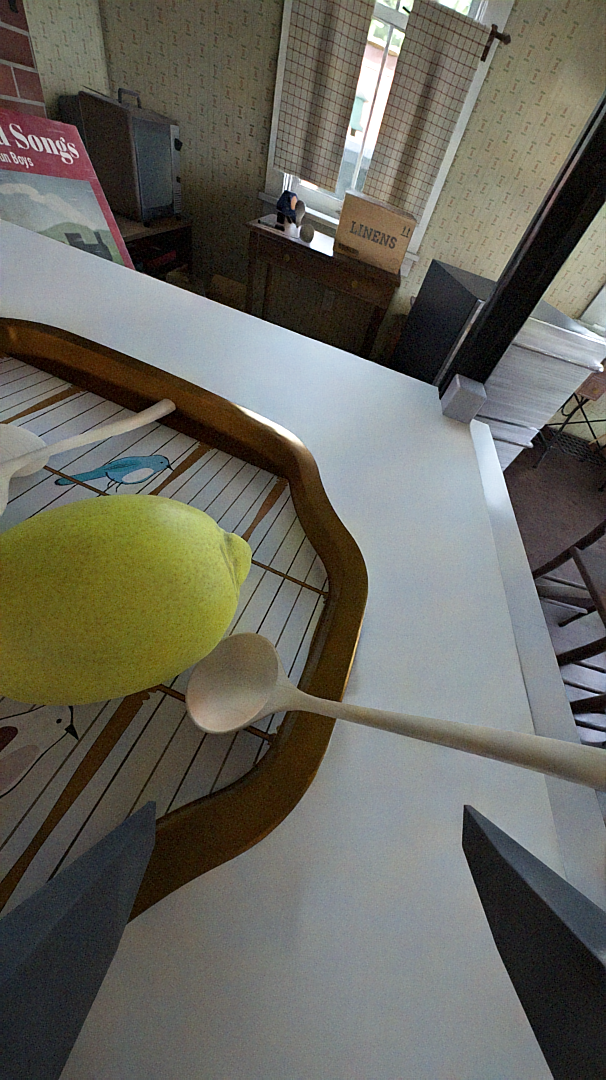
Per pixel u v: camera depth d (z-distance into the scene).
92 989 0.056
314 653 0.165
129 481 0.209
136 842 0.067
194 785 0.127
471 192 1.774
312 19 1.420
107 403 0.250
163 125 1.547
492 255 1.941
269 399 0.316
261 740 0.142
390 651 0.184
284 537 0.214
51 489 0.191
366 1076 0.097
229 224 2.030
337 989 0.105
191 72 1.634
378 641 0.186
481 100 1.558
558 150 1.627
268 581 0.191
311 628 0.180
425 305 1.465
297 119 1.629
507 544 0.278
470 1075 0.102
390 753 0.152
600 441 2.629
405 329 1.633
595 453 2.559
